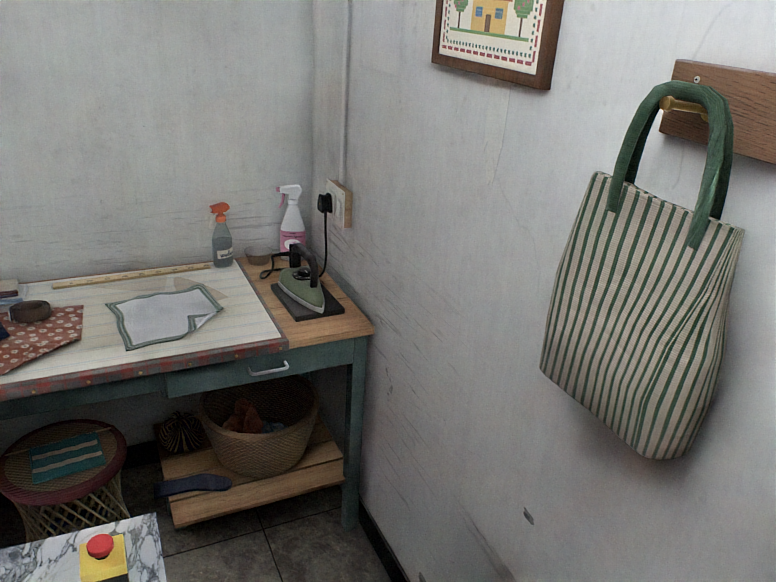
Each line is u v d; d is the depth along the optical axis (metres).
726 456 0.786
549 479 1.135
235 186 2.025
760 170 0.694
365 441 1.998
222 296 1.828
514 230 1.129
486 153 1.174
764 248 0.703
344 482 2.015
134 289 1.835
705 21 0.729
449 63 1.207
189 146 1.910
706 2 0.724
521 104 1.061
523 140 1.069
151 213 1.947
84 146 1.785
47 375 1.418
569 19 0.930
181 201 1.972
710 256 0.684
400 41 1.419
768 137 0.661
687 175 0.783
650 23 0.800
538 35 0.974
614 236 0.805
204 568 1.925
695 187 0.774
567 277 0.869
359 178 1.746
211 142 1.933
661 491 0.893
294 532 2.077
